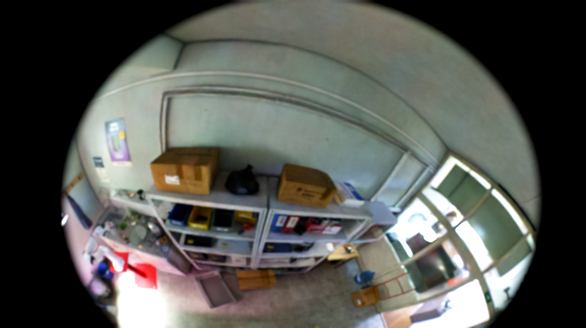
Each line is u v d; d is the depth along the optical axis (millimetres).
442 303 1279
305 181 927
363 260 2730
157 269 1286
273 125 903
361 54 362
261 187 1052
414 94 561
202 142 861
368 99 807
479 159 639
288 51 468
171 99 509
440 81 238
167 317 742
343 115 880
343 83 702
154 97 419
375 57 341
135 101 335
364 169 1349
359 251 2919
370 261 2541
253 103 746
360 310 1823
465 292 1153
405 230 3050
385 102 823
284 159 1136
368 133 1020
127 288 636
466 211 1064
